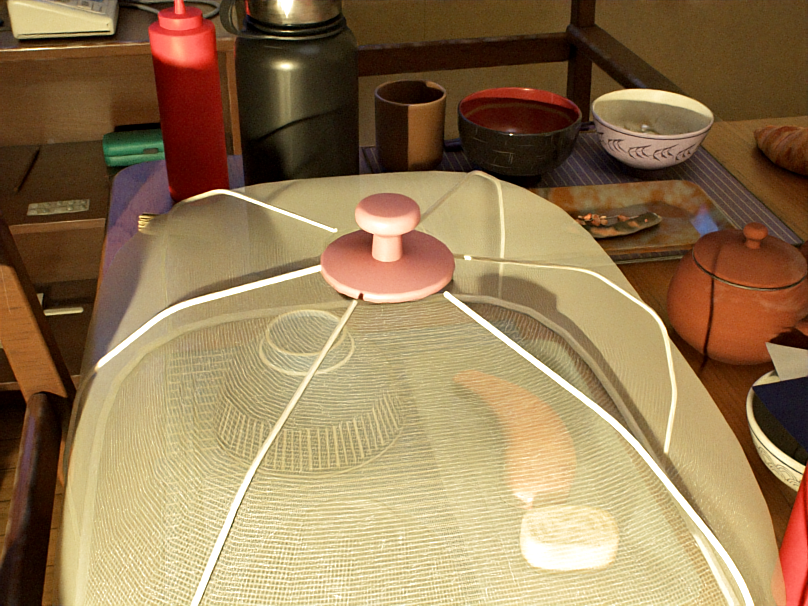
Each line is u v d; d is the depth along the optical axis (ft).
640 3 6.258
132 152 5.600
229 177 3.106
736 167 3.233
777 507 1.926
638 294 2.570
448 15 6.048
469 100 3.099
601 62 4.612
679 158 3.011
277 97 2.276
